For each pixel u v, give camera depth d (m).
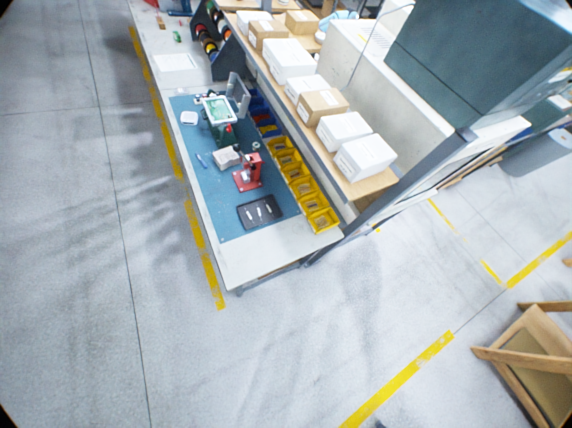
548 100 2.250
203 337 1.590
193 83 1.598
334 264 2.067
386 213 1.349
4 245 1.641
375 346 1.787
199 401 1.424
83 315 1.525
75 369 1.393
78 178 1.993
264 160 1.362
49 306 1.517
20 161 1.971
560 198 3.256
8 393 1.288
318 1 3.807
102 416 1.320
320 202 1.288
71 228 1.778
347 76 1.140
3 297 1.497
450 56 0.784
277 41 1.070
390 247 2.280
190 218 2.011
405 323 1.926
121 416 1.333
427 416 1.632
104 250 1.743
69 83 2.522
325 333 1.761
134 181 2.083
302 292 1.884
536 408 1.661
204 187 1.187
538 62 0.620
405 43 0.902
